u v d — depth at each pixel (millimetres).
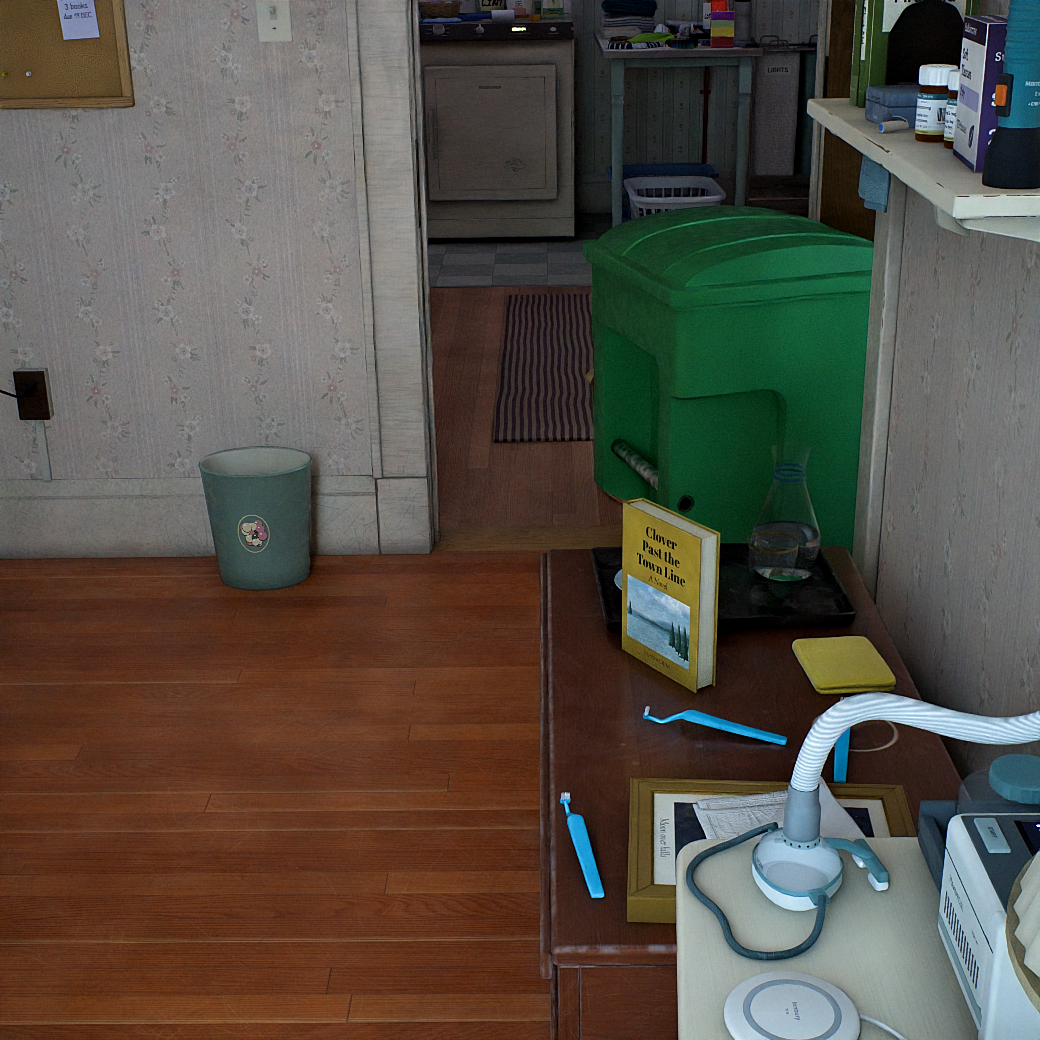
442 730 2723
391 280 3256
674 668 1820
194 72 3118
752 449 2777
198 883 2298
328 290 3284
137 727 2753
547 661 1894
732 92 7367
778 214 2950
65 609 3239
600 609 2019
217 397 3377
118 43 3080
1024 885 816
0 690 2897
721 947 1128
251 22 3080
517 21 6676
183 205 3220
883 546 2372
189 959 2129
